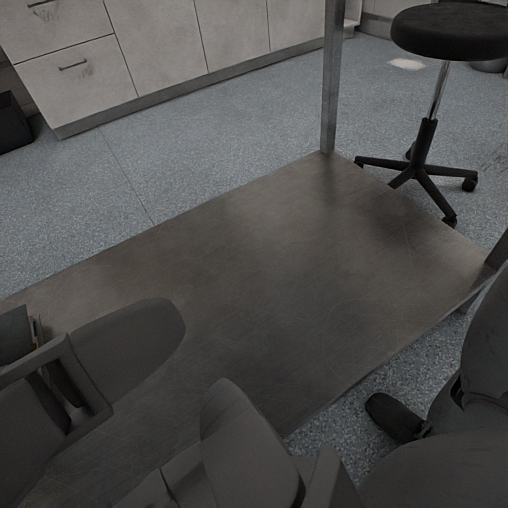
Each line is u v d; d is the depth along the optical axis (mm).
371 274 721
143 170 1455
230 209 914
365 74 1874
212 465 59
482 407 373
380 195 885
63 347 84
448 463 133
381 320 646
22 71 1427
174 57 1739
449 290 672
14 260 1168
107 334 90
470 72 1772
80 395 96
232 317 689
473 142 1332
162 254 830
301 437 702
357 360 600
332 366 598
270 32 1927
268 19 1869
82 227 1245
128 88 1717
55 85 1531
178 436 548
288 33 1990
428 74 1799
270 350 632
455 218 992
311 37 2089
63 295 778
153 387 609
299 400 566
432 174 1099
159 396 596
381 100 1646
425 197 1146
